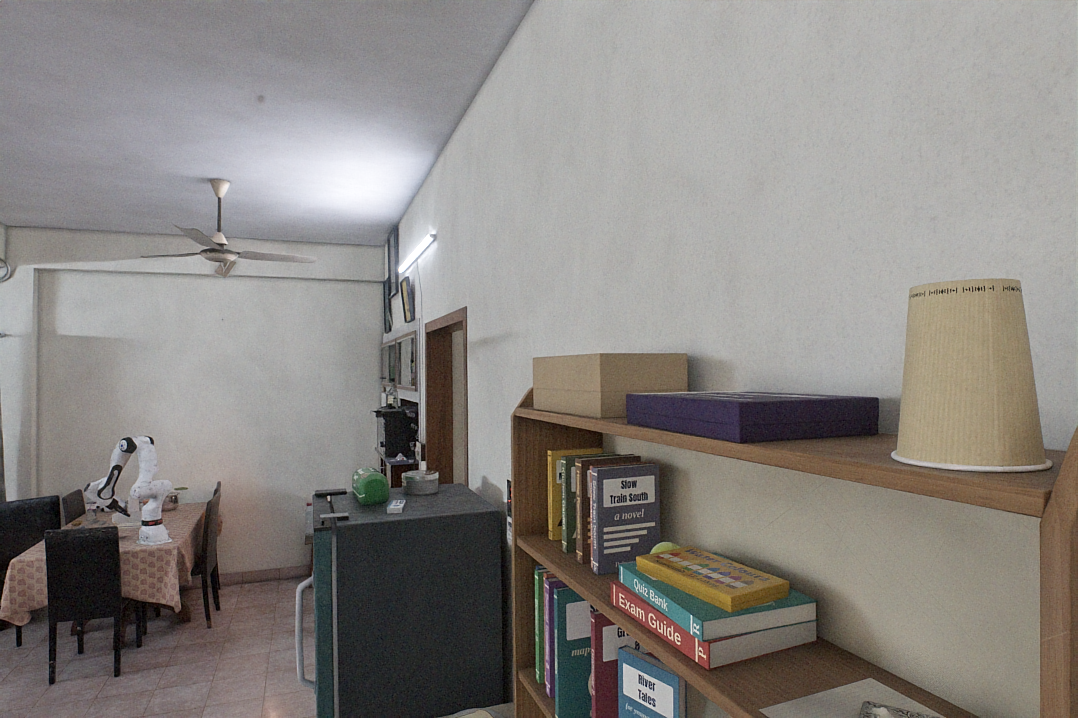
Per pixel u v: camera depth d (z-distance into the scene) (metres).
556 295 1.762
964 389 0.466
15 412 4.638
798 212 0.889
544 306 1.851
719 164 1.061
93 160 3.275
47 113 2.663
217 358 5.271
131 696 3.379
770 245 0.944
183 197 4.015
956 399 0.468
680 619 0.790
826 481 0.818
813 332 0.864
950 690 0.651
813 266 0.863
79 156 3.208
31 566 3.526
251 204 4.220
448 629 1.988
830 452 0.576
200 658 3.859
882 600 0.734
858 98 0.788
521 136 2.049
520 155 2.058
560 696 1.116
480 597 2.030
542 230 1.866
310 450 5.526
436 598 1.977
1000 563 0.605
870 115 0.771
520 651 1.358
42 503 4.460
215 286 5.282
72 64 2.246
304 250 5.454
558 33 1.744
